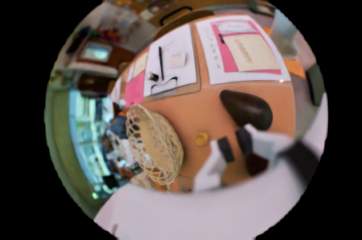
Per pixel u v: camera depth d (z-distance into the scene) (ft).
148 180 0.830
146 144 0.877
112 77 5.222
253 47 0.339
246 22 0.266
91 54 2.026
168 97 0.784
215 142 0.195
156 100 0.873
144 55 1.043
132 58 6.177
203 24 0.517
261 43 0.282
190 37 0.606
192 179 0.682
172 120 0.770
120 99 1.600
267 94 0.368
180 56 0.628
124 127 0.846
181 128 0.724
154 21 2.997
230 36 0.415
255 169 0.288
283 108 0.295
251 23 0.240
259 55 0.332
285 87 0.263
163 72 0.788
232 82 0.498
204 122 0.620
